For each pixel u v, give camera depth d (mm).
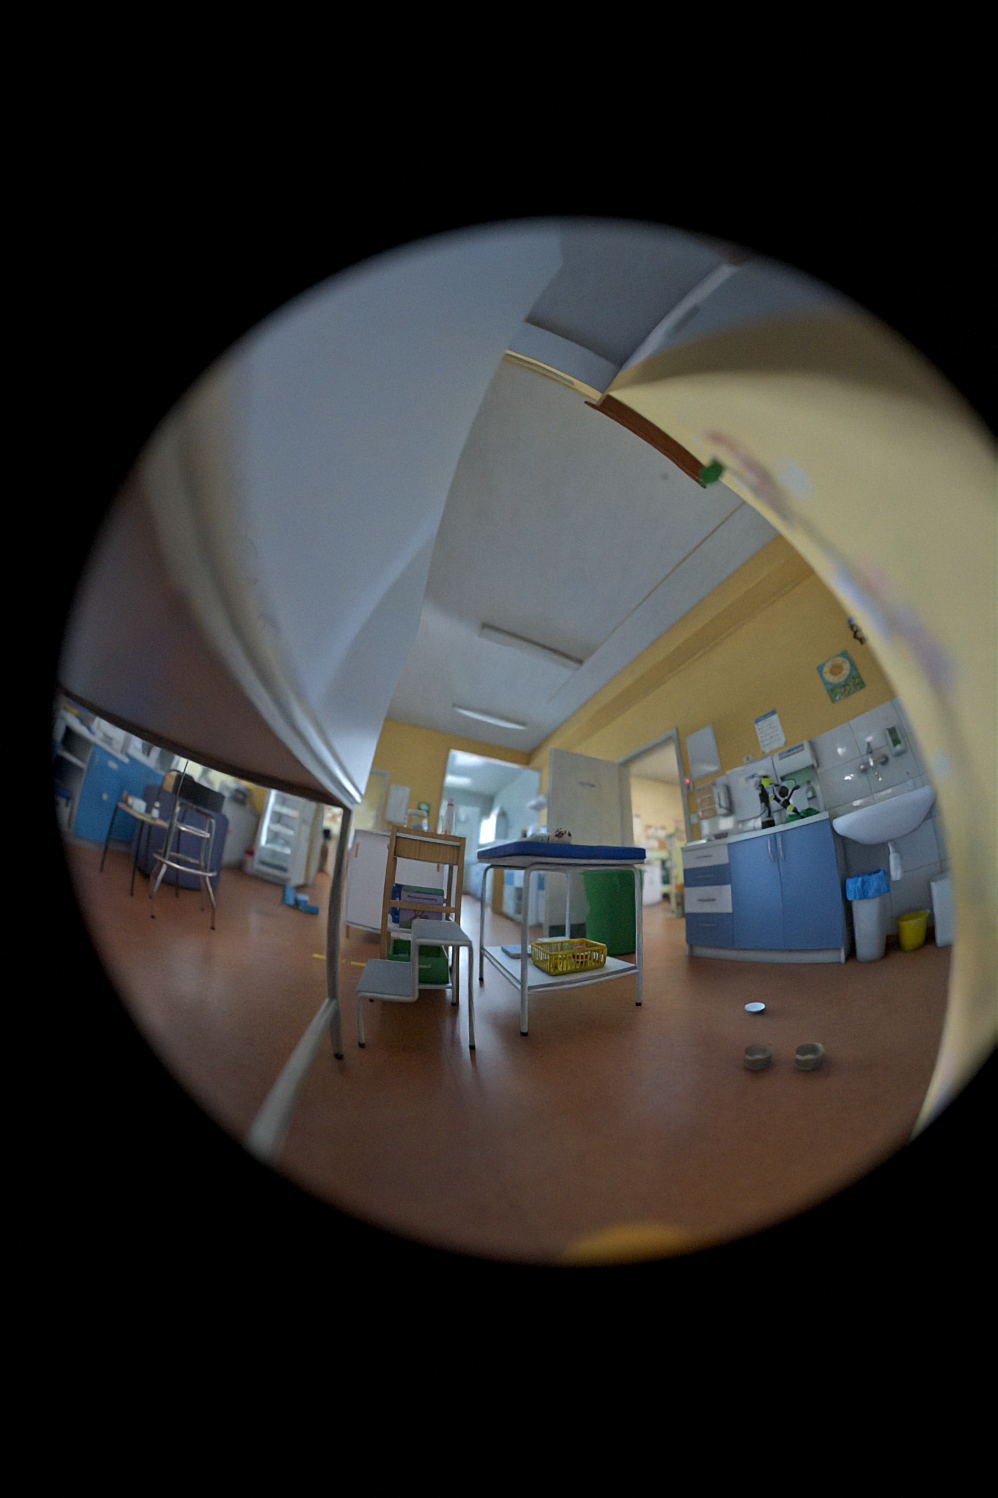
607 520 1836
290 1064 152
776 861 1402
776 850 1424
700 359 106
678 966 1518
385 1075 365
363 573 351
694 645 2647
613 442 1286
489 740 5240
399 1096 304
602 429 1207
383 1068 391
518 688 3831
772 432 101
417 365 131
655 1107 351
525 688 3832
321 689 339
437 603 2511
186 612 81
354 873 1691
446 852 1260
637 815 6465
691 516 1731
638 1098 396
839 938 908
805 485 135
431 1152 162
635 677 3180
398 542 443
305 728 319
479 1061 552
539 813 5356
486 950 1335
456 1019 805
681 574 2234
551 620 2790
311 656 280
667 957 1754
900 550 73
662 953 1876
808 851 1244
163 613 86
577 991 1230
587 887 2307
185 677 171
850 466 61
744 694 2192
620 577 2317
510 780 7284
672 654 2785
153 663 125
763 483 248
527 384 919
